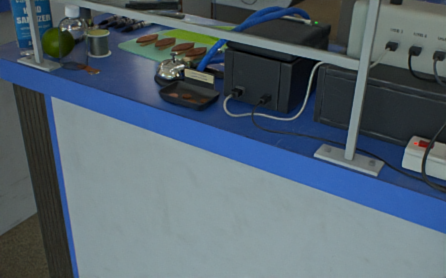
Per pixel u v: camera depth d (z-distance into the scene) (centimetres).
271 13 95.9
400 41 87.4
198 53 118.3
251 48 93.5
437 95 79.8
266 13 105.5
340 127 91.4
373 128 88.0
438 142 82.8
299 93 97.8
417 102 82.0
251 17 104.8
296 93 96.4
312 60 98.9
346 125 90.6
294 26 98.8
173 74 104.7
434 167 77.3
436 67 86.0
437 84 82.9
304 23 101.3
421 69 87.5
